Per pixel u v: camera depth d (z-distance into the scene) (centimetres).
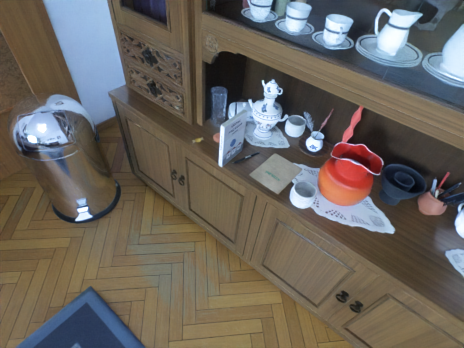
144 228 156.7
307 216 93.2
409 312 86.0
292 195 93.0
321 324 130.3
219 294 135.7
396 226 93.4
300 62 76.1
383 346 105.3
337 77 71.9
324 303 114.5
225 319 128.2
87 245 146.9
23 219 154.0
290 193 95.0
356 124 107.9
